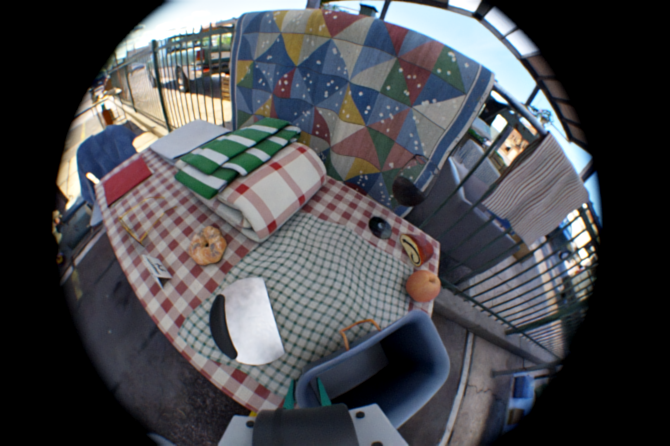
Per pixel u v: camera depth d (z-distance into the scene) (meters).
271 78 0.493
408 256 0.455
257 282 0.313
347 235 0.446
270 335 0.267
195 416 0.430
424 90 0.329
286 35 0.345
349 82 0.397
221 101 0.881
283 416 0.057
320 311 0.322
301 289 0.340
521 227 0.389
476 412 0.613
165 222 0.335
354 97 0.410
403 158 0.484
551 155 0.215
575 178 0.177
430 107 0.347
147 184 0.378
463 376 0.828
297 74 0.451
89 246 0.640
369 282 0.383
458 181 0.949
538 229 0.343
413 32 0.240
